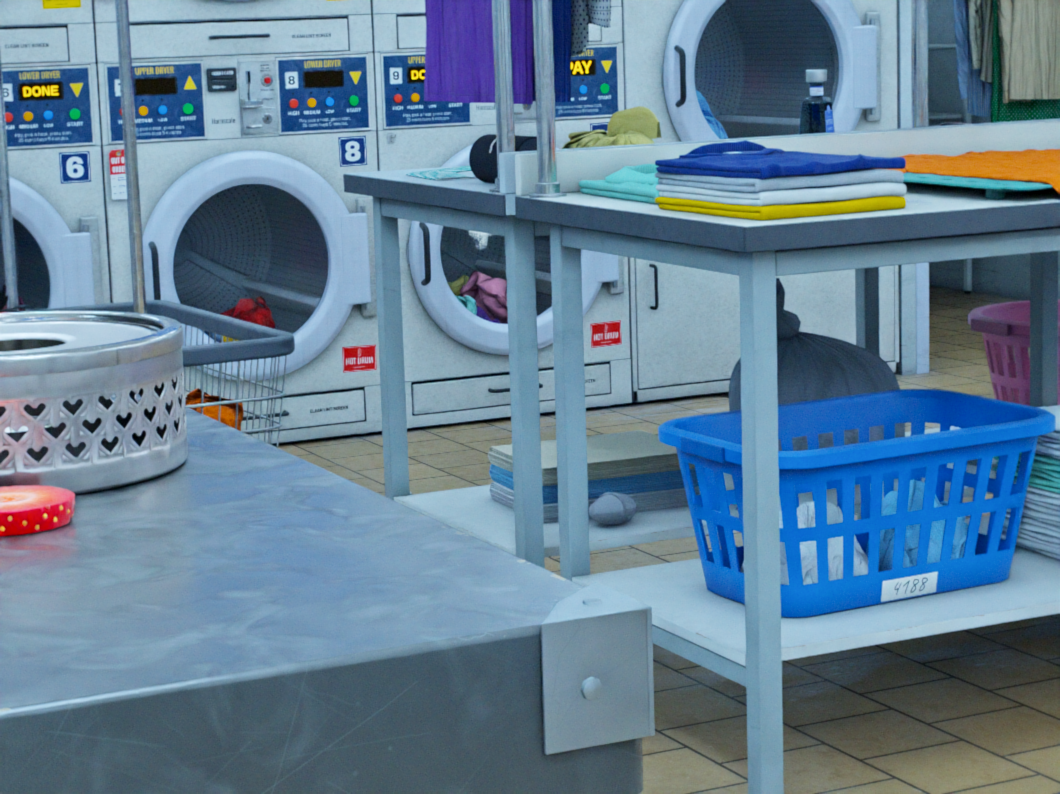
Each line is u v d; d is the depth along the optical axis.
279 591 0.565
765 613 3.436
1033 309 4.608
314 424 6.717
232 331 4.185
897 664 4.294
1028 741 3.828
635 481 4.483
